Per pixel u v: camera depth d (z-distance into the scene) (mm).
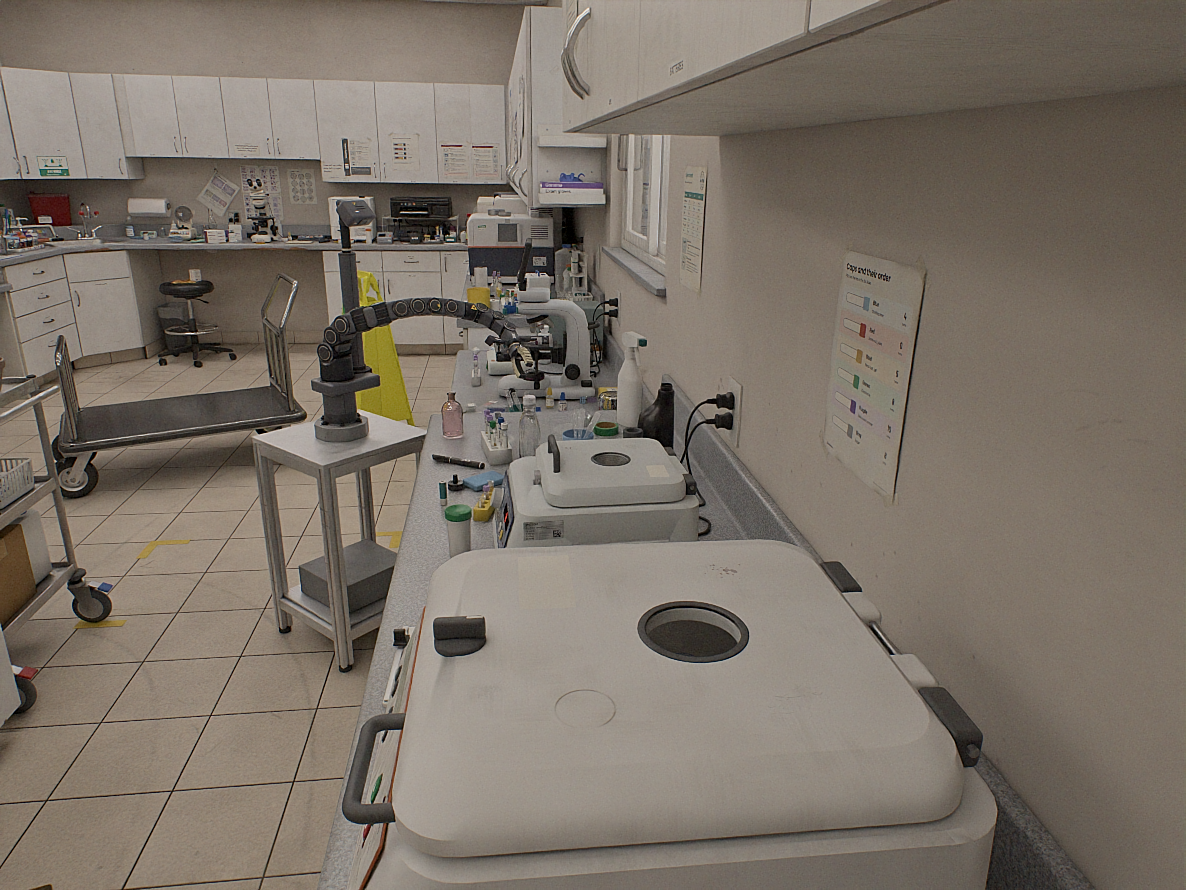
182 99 6067
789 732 559
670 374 2194
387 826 552
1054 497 686
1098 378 632
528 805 500
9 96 5670
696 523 1255
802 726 565
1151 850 592
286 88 6131
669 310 2185
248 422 4039
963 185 806
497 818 495
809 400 1219
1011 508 744
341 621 2492
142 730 2284
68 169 6044
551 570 774
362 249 6284
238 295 6882
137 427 3912
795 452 1283
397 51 6433
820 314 1170
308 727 2307
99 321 6054
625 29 846
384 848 534
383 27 6366
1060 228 670
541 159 3282
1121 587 614
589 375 2766
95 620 2797
